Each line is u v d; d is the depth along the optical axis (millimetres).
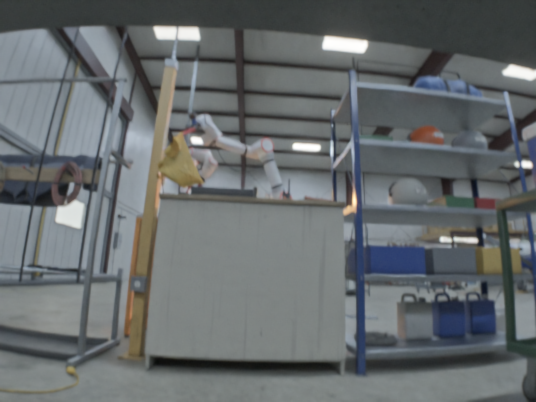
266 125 13335
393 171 2236
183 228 1596
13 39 4369
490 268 1728
